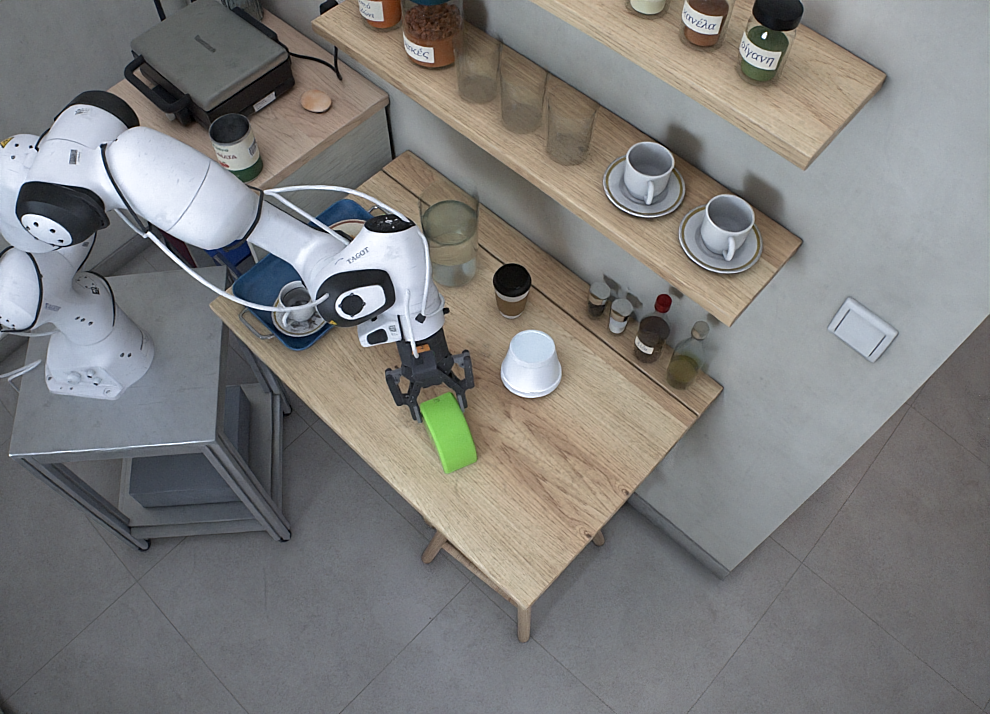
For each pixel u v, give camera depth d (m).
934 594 1.962
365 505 2.074
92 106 0.983
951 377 2.280
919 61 0.757
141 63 1.505
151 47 1.502
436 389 1.409
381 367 1.429
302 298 1.473
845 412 1.215
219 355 1.538
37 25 1.734
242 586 1.961
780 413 1.345
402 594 1.963
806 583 1.982
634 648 1.904
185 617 1.918
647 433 1.373
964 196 0.820
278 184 1.502
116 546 2.000
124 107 1.010
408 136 1.646
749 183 1.051
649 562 2.010
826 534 2.046
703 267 1.019
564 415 1.388
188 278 1.625
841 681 1.859
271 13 1.706
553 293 1.509
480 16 1.219
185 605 1.932
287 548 2.013
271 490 1.945
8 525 2.015
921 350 1.013
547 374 1.357
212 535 2.024
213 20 1.541
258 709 1.816
